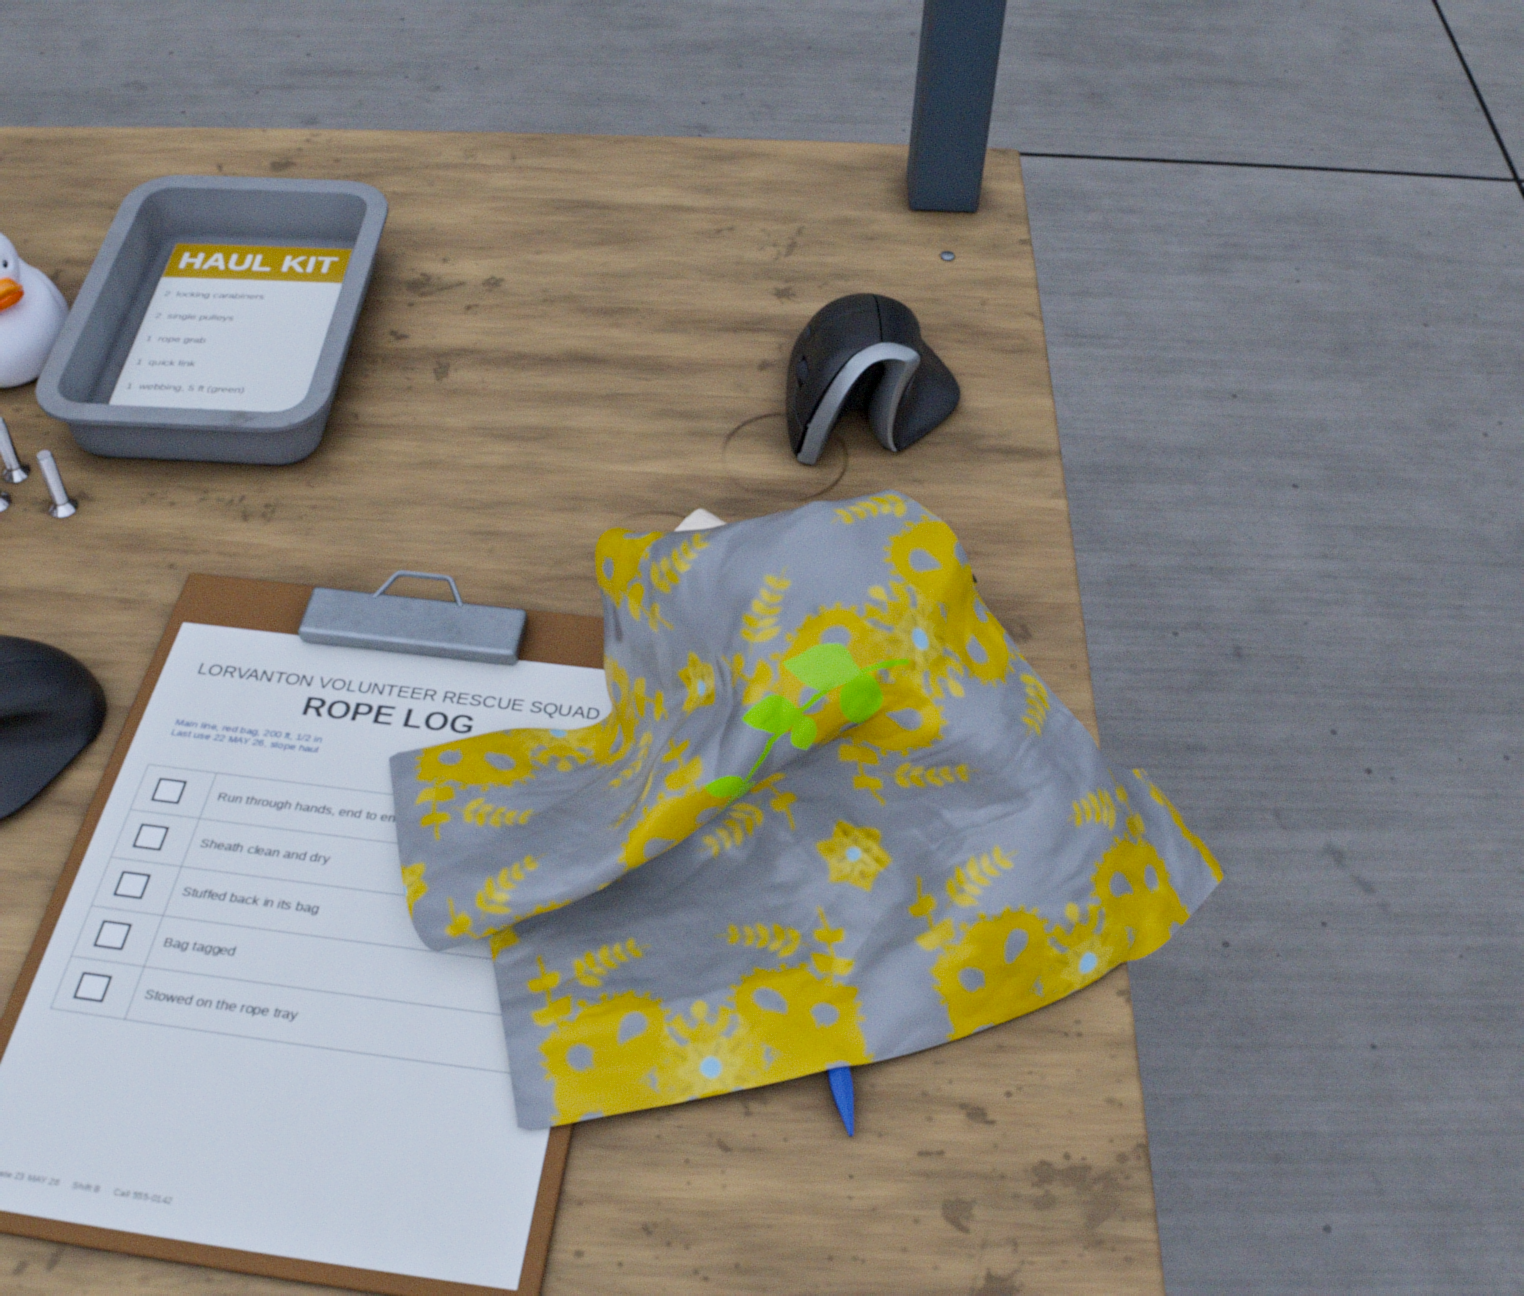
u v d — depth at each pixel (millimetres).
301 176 1022
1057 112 2595
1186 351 2257
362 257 912
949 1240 629
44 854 721
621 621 717
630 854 655
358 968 688
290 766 749
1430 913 1727
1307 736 1865
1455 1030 1644
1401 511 2085
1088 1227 633
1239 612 1974
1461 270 2389
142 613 806
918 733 655
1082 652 807
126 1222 618
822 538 666
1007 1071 673
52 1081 652
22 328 882
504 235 990
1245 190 2487
